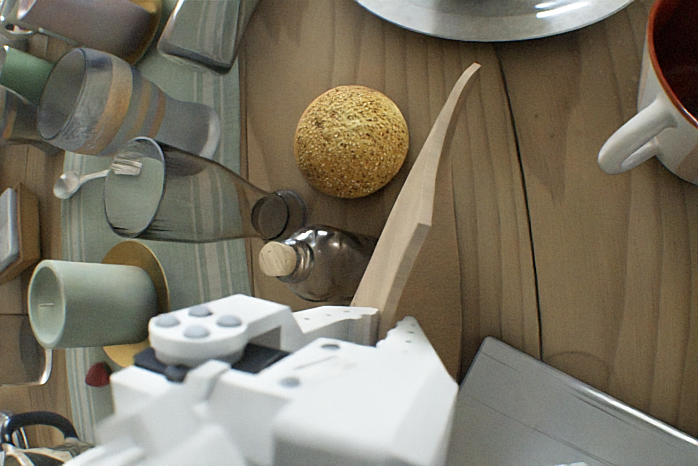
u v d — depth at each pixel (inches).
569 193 9.71
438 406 3.42
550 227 9.87
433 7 11.11
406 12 11.24
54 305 12.62
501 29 10.04
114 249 15.88
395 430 2.80
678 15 6.47
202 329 3.82
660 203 8.70
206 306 4.44
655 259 8.70
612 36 9.28
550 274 9.80
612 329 9.04
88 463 2.87
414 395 3.27
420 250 10.72
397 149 10.89
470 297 10.60
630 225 9.02
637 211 8.96
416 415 3.10
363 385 3.41
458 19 10.64
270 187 13.40
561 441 8.89
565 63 9.85
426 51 11.52
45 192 19.69
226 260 13.85
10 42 22.04
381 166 10.87
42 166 20.13
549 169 9.95
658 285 8.62
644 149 8.00
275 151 13.42
